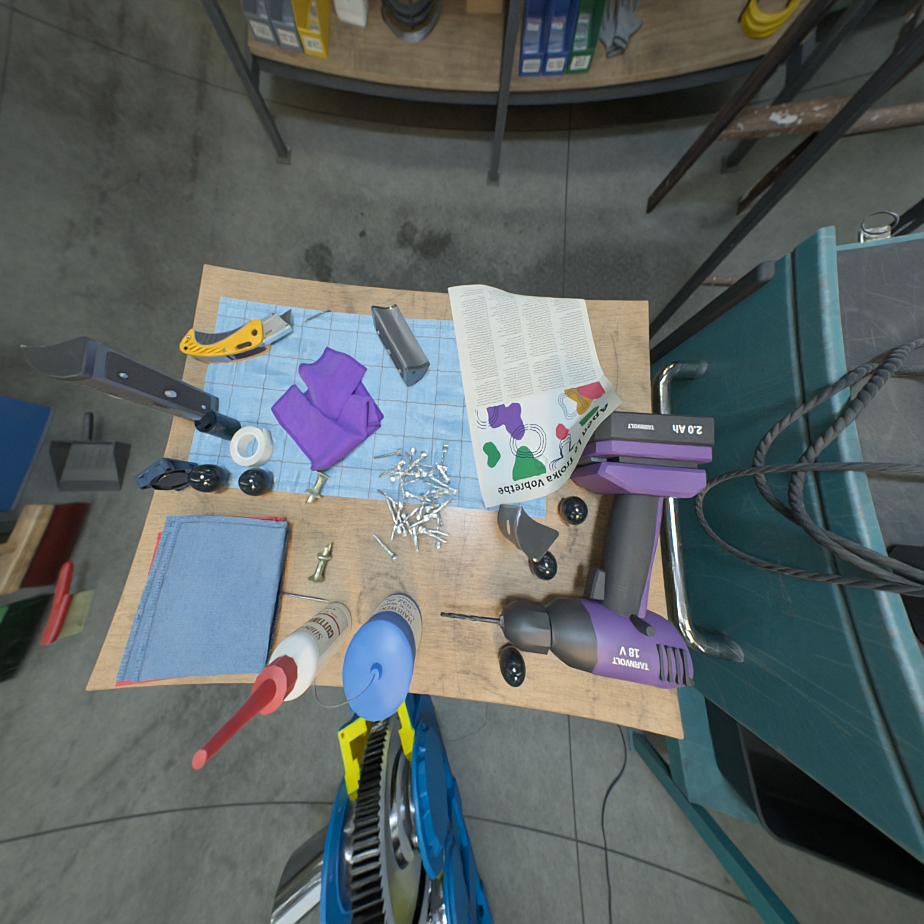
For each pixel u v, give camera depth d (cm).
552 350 32.3
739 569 29.5
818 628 24.6
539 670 27.0
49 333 136.2
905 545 23.2
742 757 80.5
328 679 27.2
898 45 77.2
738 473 27.5
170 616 26.5
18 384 132.5
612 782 105.7
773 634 27.1
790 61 129.9
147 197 147.4
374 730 85.9
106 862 106.0
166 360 134.5
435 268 141.6
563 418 31.0
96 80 155.7
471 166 150.5
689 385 36.1
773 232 140.1
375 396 31.7
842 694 23.8
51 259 141.6
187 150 151.7
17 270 140.5
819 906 102.5
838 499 23.8
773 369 28.1
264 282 34.3
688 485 23.1
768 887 73.9
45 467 126.9
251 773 107.7
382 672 19.9
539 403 31.3
